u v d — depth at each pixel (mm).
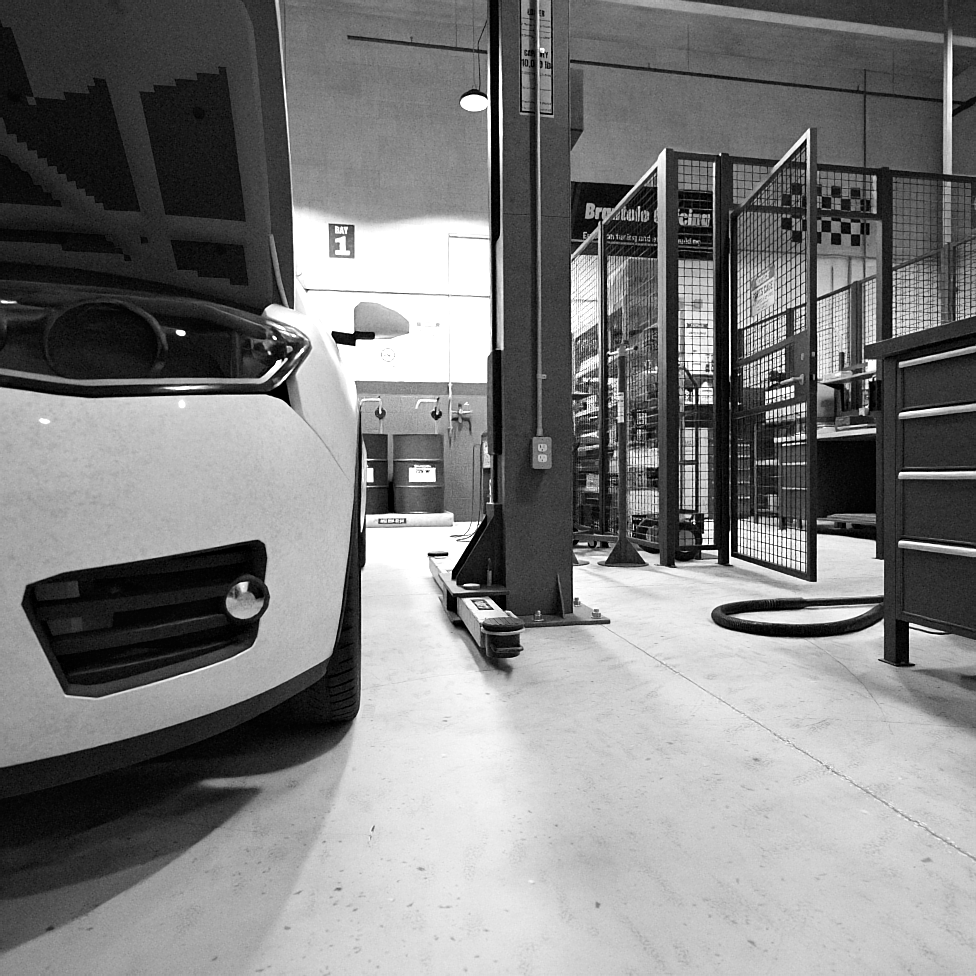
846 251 9002
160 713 799
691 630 2313
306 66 7729
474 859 933
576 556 4507
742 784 1155
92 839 993
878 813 1052
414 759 1267
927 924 791
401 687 1705
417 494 7353
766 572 3692
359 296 7873
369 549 5055
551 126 2495
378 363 7922
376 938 774
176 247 1620
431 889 866
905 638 1873
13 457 687
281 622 949
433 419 8050
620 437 4060
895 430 1859
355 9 7761
